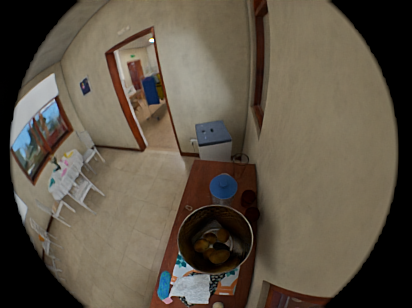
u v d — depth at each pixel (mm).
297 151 288
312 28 90
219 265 327
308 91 207
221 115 1534
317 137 192
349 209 71
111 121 1977
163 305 229
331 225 100
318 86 162
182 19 751
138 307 391
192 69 1181
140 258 974
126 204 1548
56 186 871
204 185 785
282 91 377
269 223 409
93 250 873
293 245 195
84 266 575
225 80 1209
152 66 4609
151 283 735
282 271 177
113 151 2557
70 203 1407
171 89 1396
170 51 1046
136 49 3573
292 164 314
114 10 486
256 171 817
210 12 667
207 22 762
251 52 874
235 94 1301
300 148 271
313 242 129
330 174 140
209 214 443
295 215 240
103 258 835
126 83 3736
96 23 545
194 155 2153
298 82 248
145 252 1046
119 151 2525
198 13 688
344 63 60
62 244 632
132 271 813
